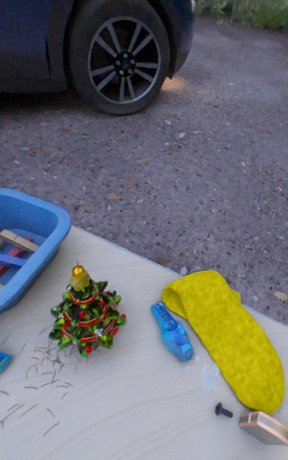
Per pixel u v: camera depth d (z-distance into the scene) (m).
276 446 0.311
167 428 0.295
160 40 1.750
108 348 0.301
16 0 1.265
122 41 1.729
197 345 0.362
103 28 1.500
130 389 0.311
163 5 1.619
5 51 1.330
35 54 1.390
